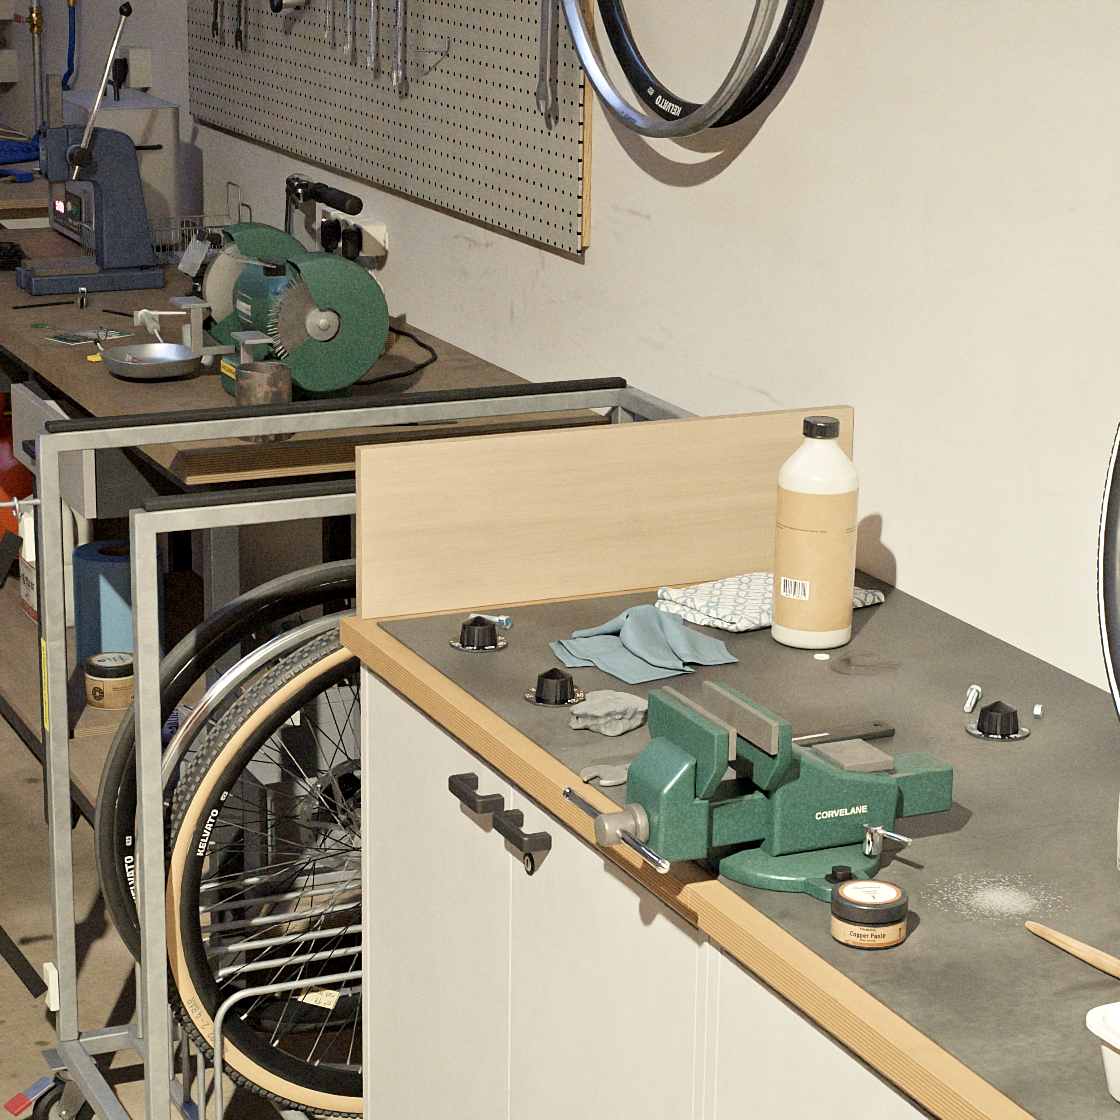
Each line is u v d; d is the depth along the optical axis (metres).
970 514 3.120
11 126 7.019
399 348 4.423
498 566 3.185
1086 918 2.315
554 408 3.783
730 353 3.607
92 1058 3.729
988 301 3.046
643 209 3.798
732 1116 2.395
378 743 3.123
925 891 2.367
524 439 3.159
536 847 2.693
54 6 6.525
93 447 3.531
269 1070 3.450
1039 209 2.940
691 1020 2.451
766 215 3.484
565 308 4.062
